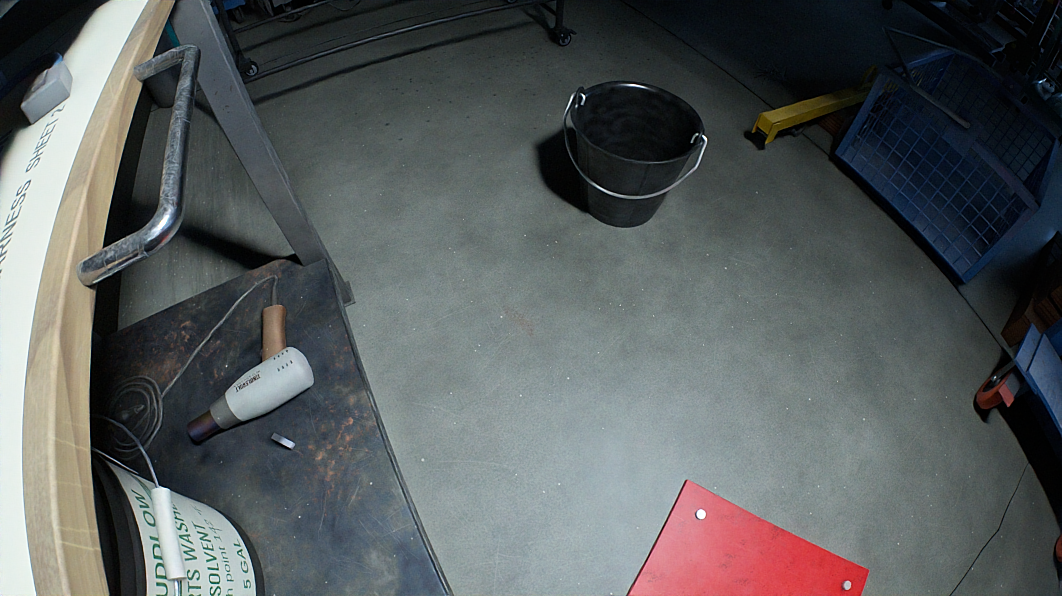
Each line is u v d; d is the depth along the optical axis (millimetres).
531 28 1758
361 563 553
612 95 1070
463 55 1624
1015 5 1543
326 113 1423
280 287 820
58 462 77
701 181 1233
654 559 687
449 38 1710
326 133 1358
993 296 1000
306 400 693
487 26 1770
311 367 728
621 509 751
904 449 775
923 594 584
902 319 966
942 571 602
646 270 1054
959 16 2169
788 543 684
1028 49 1879
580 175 1093
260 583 509
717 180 1237
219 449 635
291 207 731
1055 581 466
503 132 1345
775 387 879
